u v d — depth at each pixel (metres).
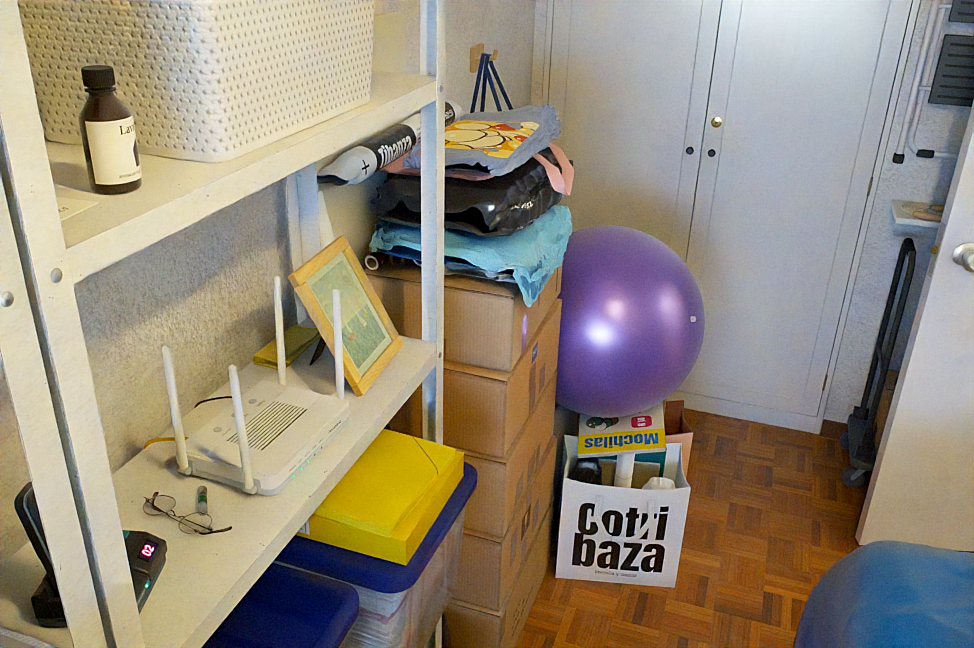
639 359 2.240
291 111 1.042
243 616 1.337
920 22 2.601
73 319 0.727
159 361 1.353
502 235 1.736
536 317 2.009
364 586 1.464
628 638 2.330
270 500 1.206
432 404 1.710
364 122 1.182
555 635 2.333
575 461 2.607
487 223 1.727
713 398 3.339
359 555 1.532
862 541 2.676
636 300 2.225
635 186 3.101
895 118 2.730
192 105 0.909
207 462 1.224
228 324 1.517
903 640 1.422
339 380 1.377
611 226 2.422
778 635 2.353
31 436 0.705
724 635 2.349
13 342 0.671
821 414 3.218
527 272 1.751
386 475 1.479
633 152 3.053
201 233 1.400
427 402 1.712
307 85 1.062
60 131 0.989
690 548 2.661
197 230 1.389
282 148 1.004
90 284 1.184
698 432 3.245
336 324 1.336
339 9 1.093
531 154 1.857
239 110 0.942
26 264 0.679
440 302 1.589
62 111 0.974
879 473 2.563
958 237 2.235
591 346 2.235
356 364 1.476
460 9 2.306
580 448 2.457
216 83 0.899
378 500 1.418
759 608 2.442
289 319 1.717
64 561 0.766
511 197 1.750
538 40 2.999
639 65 2.925
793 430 3.274
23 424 0.695
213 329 1.476
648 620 2.390
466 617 2.095
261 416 1.324
